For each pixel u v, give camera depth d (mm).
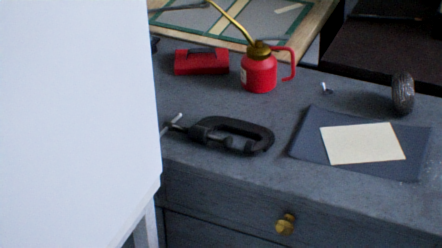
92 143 945
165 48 1512
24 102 788
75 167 918
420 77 1371
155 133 1121
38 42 788
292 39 1530
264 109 1335
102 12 898
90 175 959
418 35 1493
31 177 831
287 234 1194
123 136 1023
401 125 1287
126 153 1043
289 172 1194
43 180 856
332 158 1217
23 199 826
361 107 1333
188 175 1262
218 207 1276
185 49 1474
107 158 993
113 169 1016
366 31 1510
